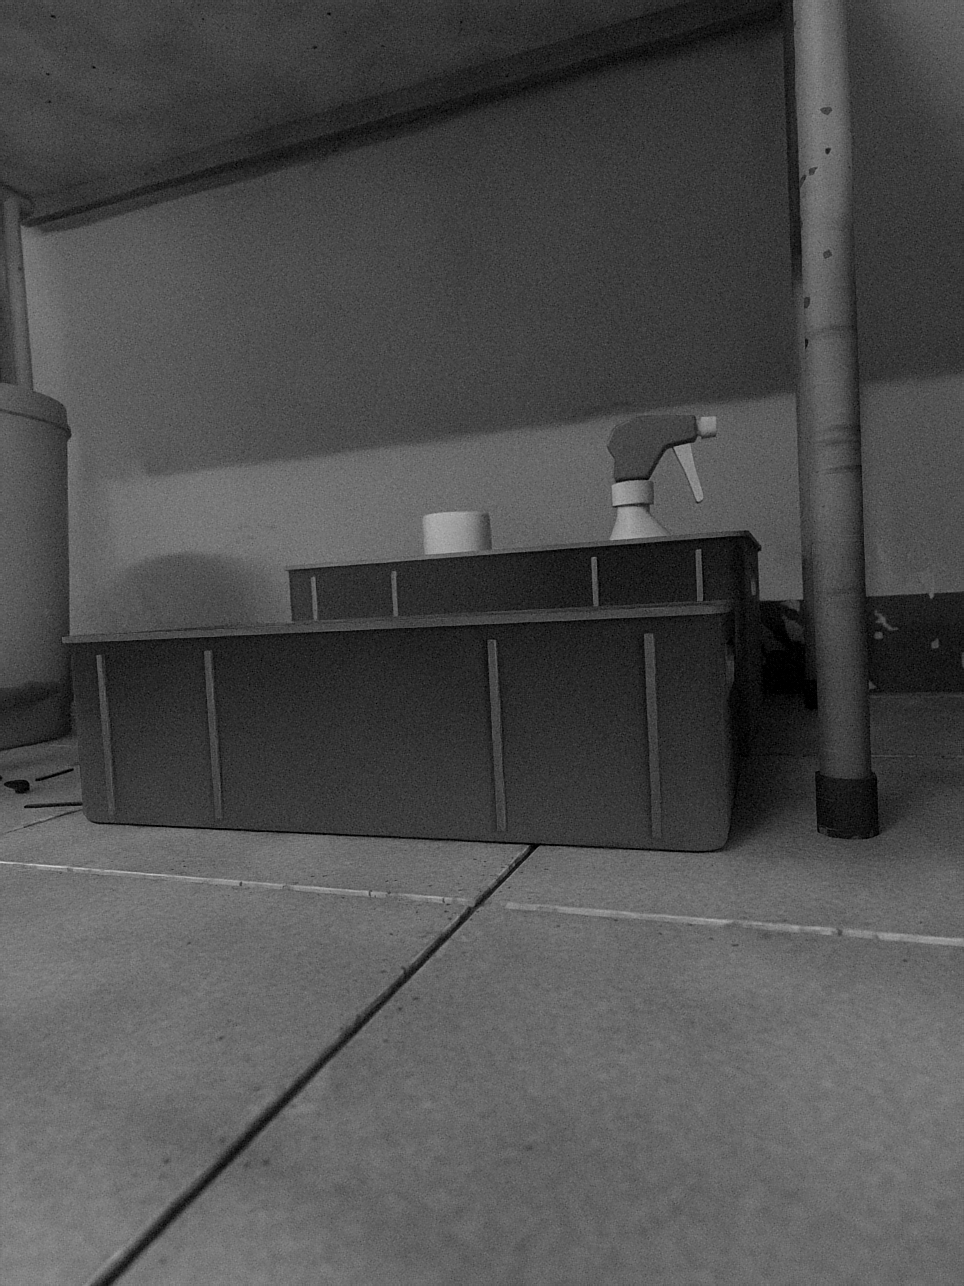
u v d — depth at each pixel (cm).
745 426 97.2
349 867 40.8
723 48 95.3
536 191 104.0
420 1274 15.7
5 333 136.3
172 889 38.9
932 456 90.6
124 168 118.6
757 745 66.5
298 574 74.5
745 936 30.2
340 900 36.2
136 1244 17.2
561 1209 17.2
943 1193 17.1
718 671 39.6
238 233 119.5
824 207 39.6
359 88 103.3
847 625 40.5
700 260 97.7
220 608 124.9
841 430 40.0
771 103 93.9
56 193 123.8
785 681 97.5
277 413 119.2
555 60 96.7
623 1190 17.7
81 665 51.6
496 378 107.4
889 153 90.2
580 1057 22.8
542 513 106.4
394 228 111.0
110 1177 19.0
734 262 96.4
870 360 92.1
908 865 36.7
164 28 91.0
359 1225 17.1
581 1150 19.0
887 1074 21.3
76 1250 16.8
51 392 133.7
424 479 111.9
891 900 32.8
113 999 27.9
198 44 93.8
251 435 121.0
